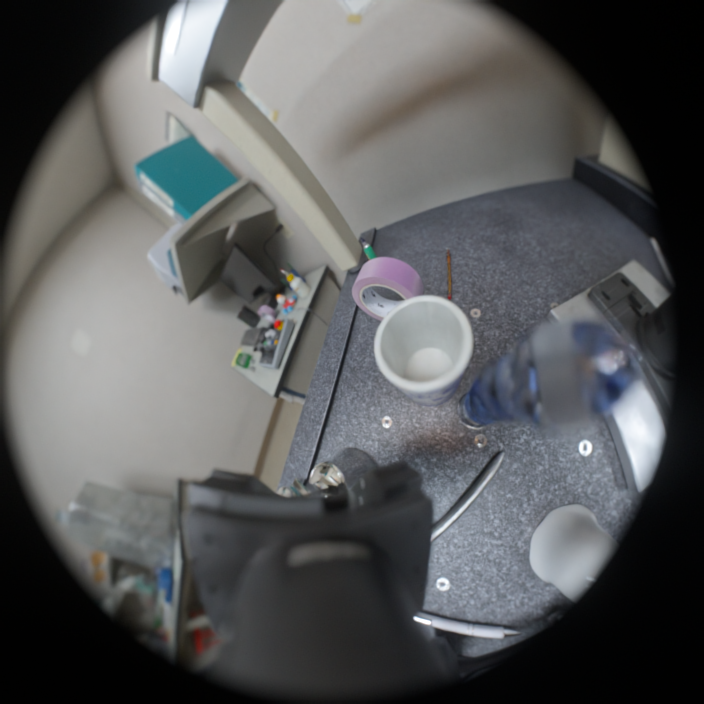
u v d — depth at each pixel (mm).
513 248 151
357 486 93
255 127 135
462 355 84
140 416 593
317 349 726
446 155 246
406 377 192
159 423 696
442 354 173
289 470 223
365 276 189
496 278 161
